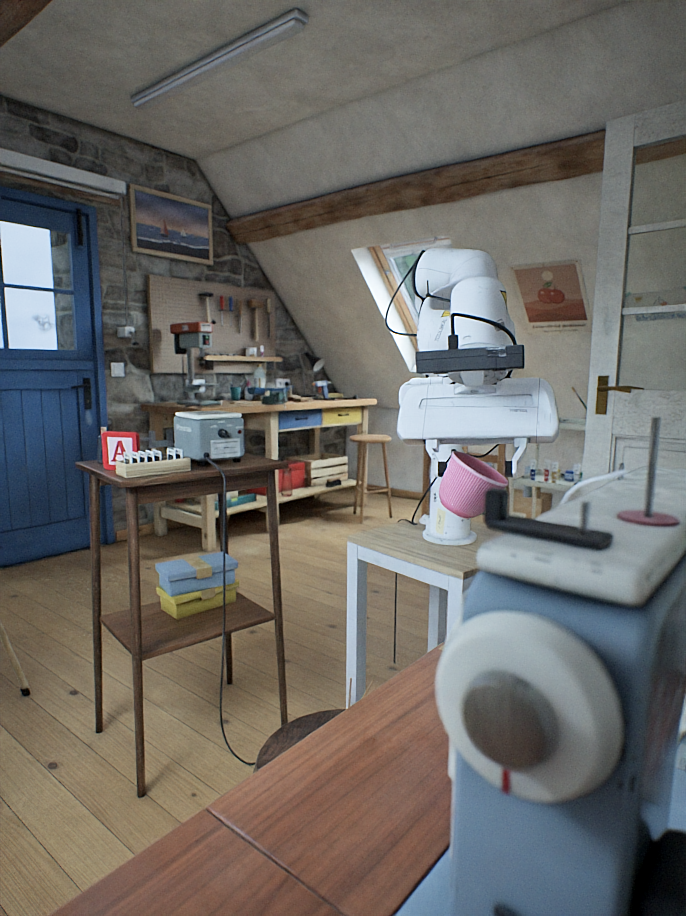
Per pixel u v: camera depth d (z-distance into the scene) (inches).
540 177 111.13
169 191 149.55
